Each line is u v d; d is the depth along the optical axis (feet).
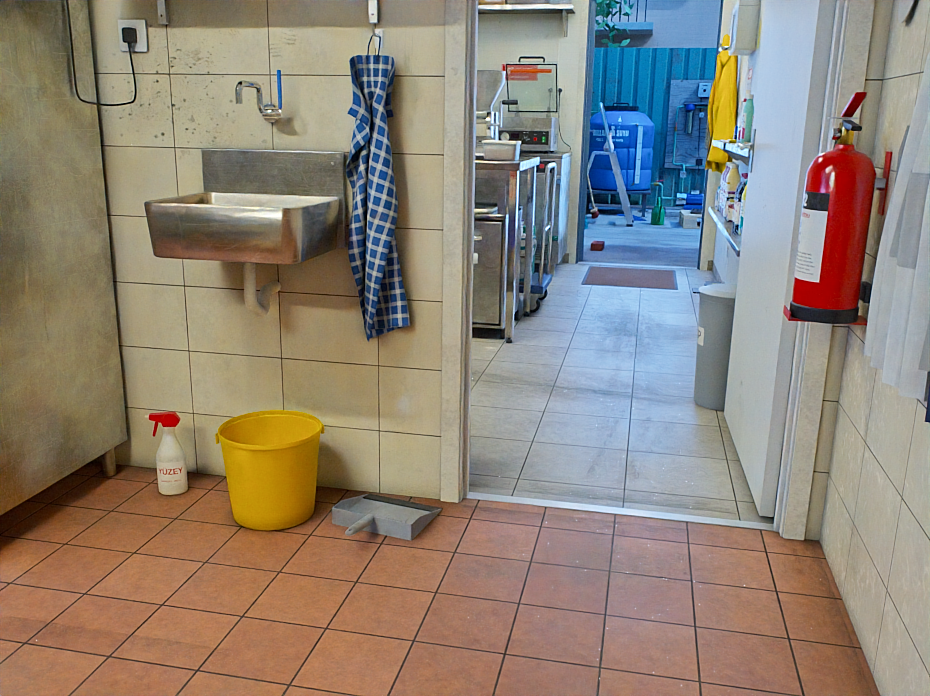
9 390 7.057
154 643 5.943
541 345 14.042
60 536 7.419
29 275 7.192
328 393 8.235
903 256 5.192
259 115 7.683
